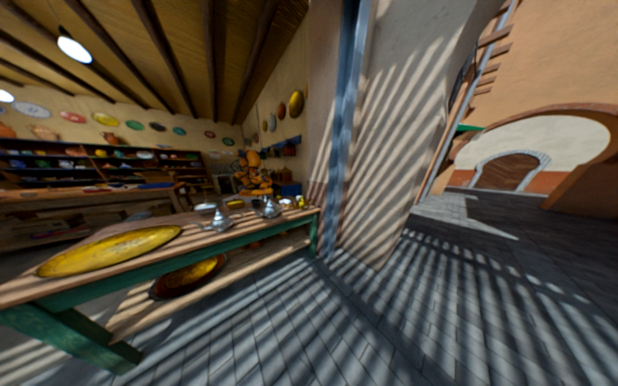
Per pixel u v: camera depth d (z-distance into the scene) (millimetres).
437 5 497
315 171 944
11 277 951
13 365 538
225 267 810
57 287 333
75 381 501
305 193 1677
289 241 1096
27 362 547
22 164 2011
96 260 420
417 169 667
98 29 1086
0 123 1851
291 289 883
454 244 1422
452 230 1738
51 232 1269
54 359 556
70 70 1650
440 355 581
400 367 545
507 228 1819
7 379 503
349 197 1085
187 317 715
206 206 800
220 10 996
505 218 2180
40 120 2091
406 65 608
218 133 3576
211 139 3525
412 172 687
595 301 827
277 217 792
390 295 850
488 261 1169
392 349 598
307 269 1058
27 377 509
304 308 767
